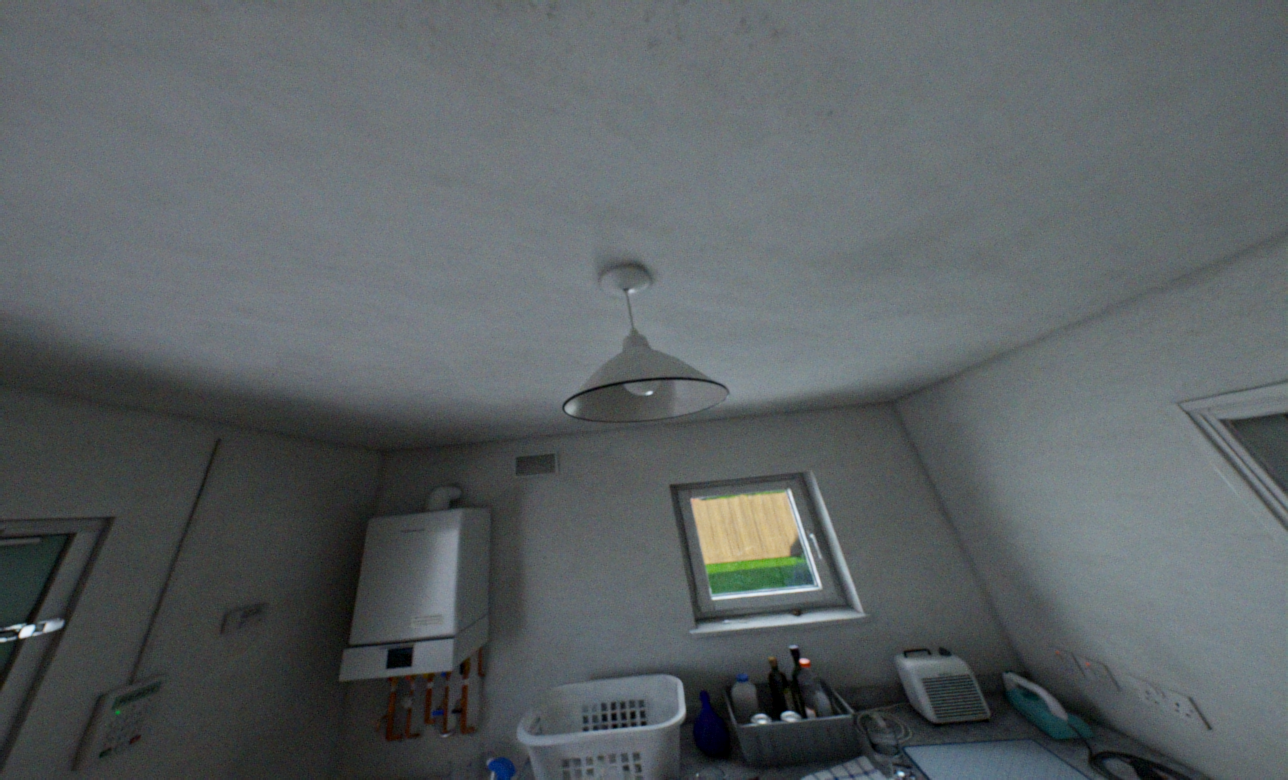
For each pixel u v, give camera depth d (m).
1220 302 0.821
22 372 0.784
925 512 1.724
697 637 1.526
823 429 1.920
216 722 1.099
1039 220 0.613
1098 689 1.204
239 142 0.372
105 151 0.369
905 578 1.612
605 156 0.426
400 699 1.510
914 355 1.245
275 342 0.762
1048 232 0.647
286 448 1.452
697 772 1.166
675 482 1.837
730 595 1.738
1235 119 0.458
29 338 0.666
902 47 0.346
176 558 1.068
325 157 0.396
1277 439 0.815
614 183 0.463
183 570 1.084
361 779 1.409
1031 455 1.289
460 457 1.946
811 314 0.871
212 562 1.156
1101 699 1.201
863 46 0.342
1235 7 0.340
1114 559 1.100
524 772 1.242
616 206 0.499
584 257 0.595
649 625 1.581
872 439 1.885
